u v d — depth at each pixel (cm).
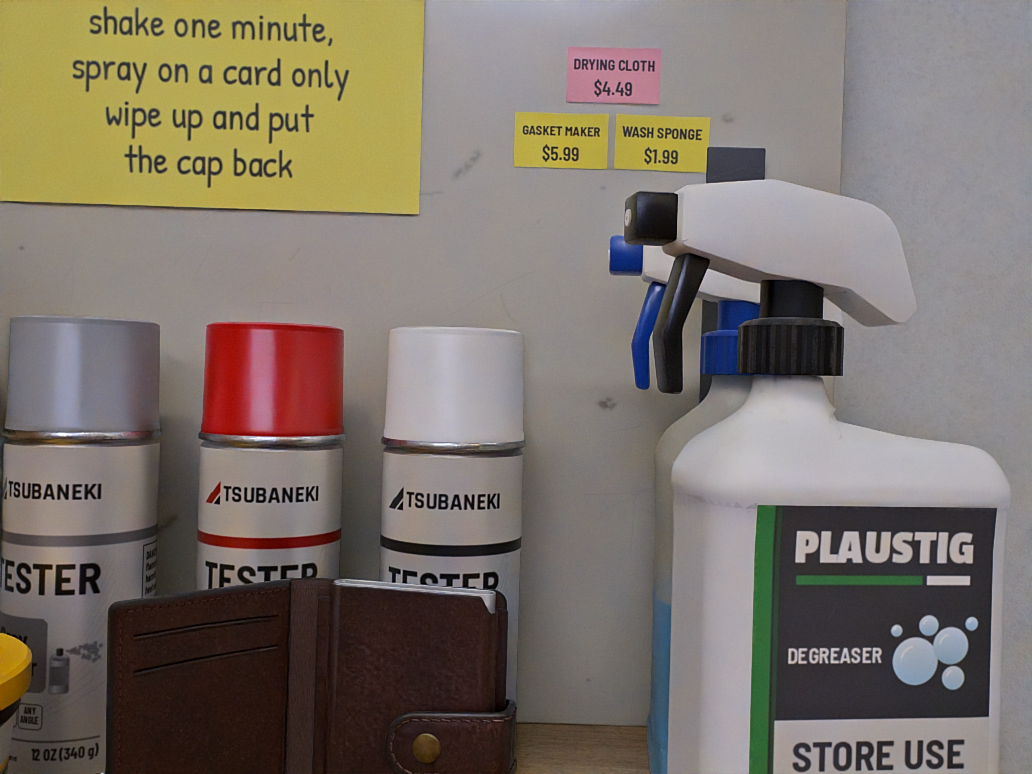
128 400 43.6
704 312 51.0
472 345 42.5
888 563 33.1
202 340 51.1
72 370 42.3
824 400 35.0
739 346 36.0
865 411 53.9
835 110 51.2
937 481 33.4
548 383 51.2
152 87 50.8
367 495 51.2
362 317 51.1
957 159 53.9
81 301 51.0
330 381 44.7
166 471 51.1
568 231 51.2
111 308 51.0
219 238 51.0
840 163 51.2
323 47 50.9
